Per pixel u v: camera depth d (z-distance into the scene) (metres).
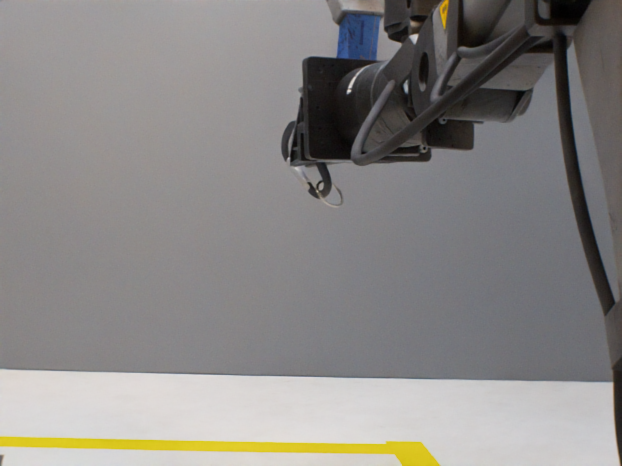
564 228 1.415
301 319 1.385
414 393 1.340
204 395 1.283
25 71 1.318
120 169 1.342
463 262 1.403
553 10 0.582
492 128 1.392
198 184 1.354
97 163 1.338
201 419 1.192
